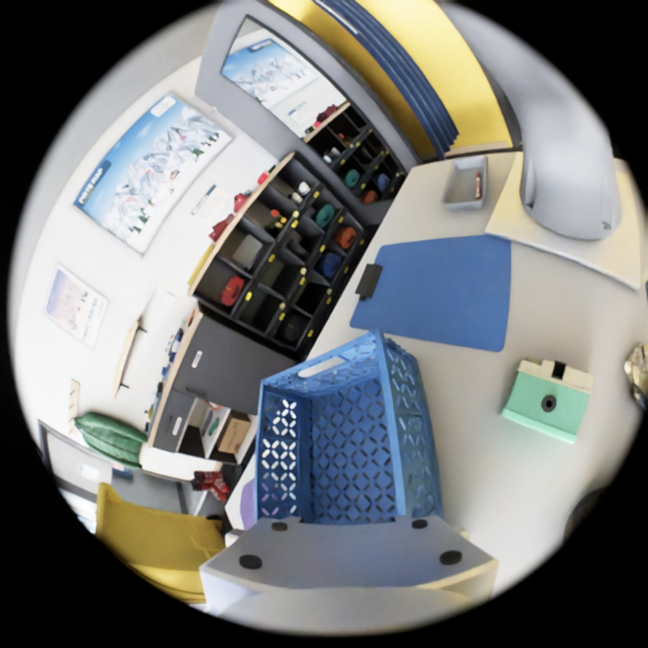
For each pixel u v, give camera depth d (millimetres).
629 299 104
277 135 1278
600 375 122
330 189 1688
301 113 992
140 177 971
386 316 426
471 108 1091
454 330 316
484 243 338
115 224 946
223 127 1235
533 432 167
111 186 836
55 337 698
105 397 1033
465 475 199
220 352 1245
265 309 1679
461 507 175
